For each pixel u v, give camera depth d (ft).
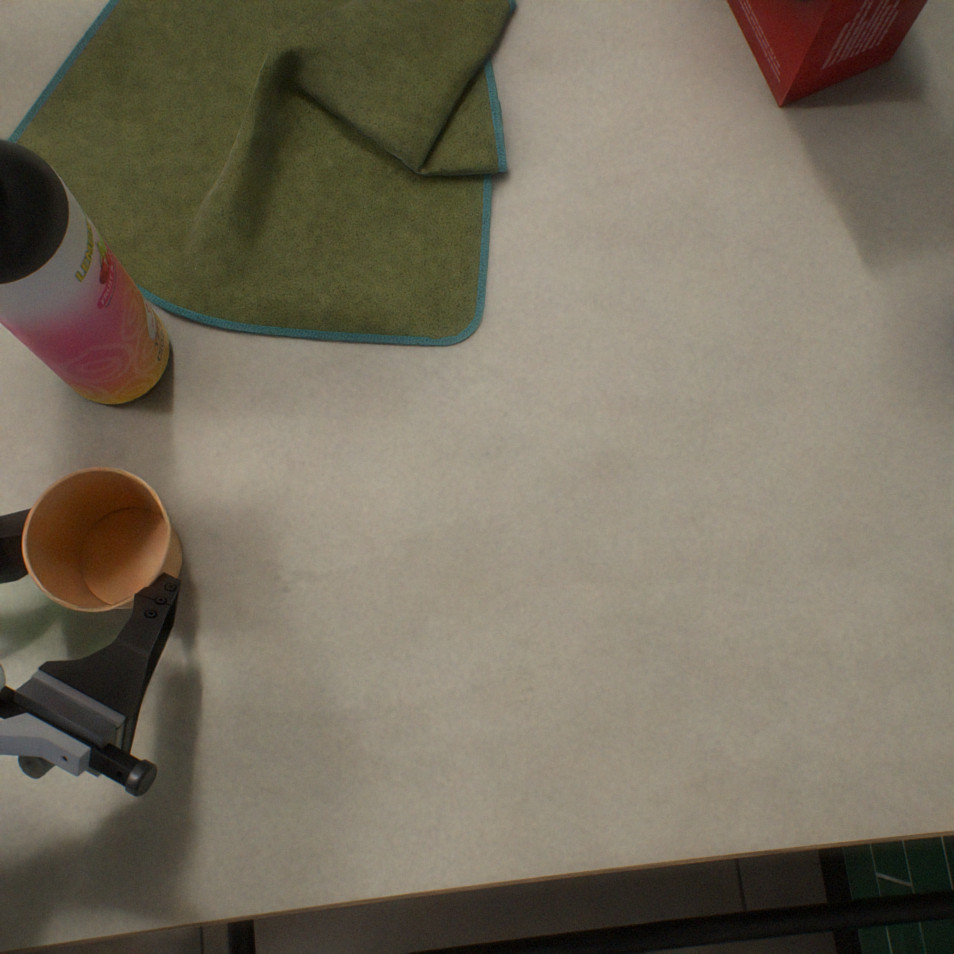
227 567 2.005
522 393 2.063
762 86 2.169
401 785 1.940
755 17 2.118
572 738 1.954
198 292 2.078
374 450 2.043
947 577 2.005
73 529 1.950
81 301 1.656
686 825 1.930
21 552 1.847
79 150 2.135
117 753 1.575
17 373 2.066
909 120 2.157
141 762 1.563
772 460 2.042
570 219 2.122
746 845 1.924
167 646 1.980
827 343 2.080
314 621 1.989
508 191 2.132
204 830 1.926
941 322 2.088
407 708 1.962
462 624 1.988
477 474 2.036
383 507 2.025
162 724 1.957
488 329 2.084
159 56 2.168
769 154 2.145
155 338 1.954
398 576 2.003
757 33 2.133
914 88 2.168
